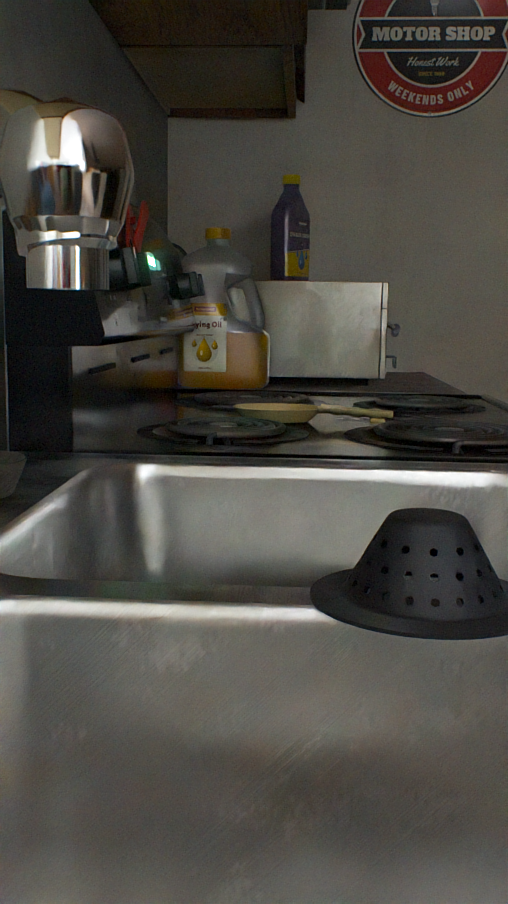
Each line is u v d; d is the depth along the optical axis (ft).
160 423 3.810
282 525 2.721
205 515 2.732
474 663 1.394
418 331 7.355
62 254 0.874
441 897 1.432
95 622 1.427
